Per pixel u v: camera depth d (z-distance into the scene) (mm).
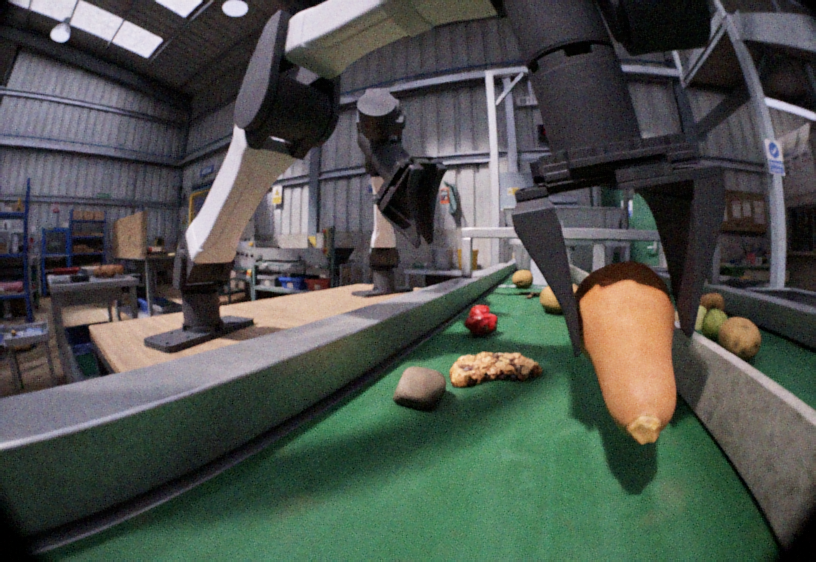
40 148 3326
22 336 845
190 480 120
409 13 188
